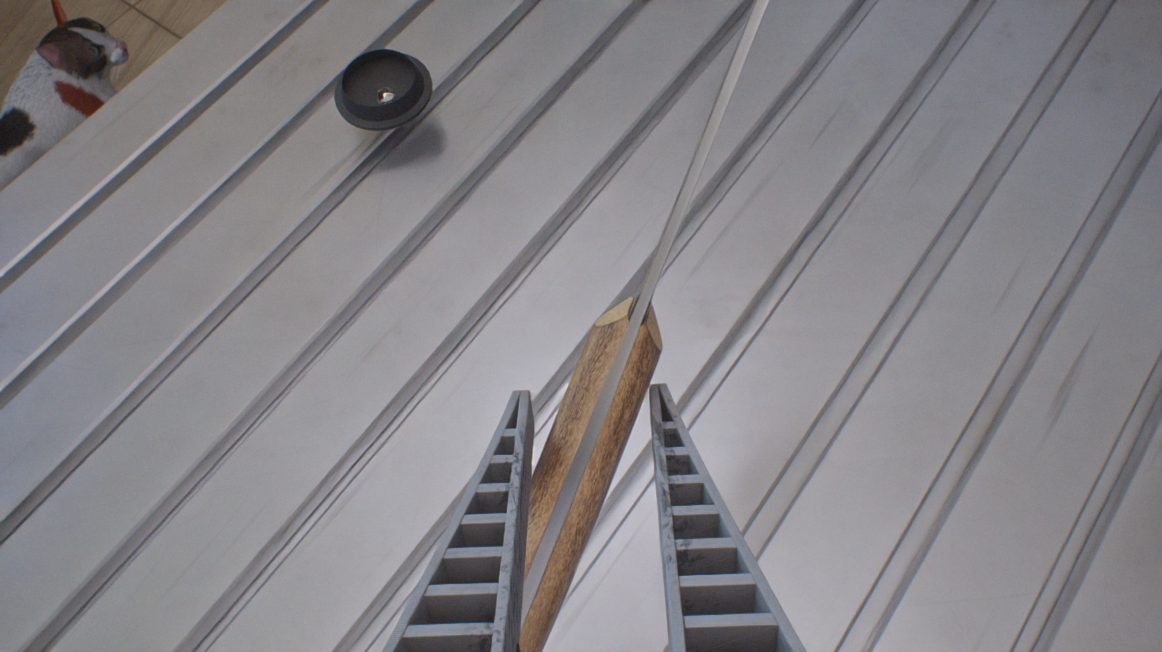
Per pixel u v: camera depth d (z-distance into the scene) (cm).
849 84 42.4
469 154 42.0
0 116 114.3
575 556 19.5
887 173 39.9
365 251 39.9
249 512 34.7
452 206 41.9
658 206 39.9
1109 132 40.2
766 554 32.6
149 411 36.9
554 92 44.3
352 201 41.2
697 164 16.8
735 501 33.6
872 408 34.9
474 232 39.9
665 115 42.3
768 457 34.3
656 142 41.6
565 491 18.8
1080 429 34.0
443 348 37.7
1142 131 41.5
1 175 108.6
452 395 36.4
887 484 33.5
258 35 46.5
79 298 39.7
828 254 38.2
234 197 41.7
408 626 14.7
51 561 34.3
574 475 18.7
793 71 43.0
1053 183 39.1
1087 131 40.3
